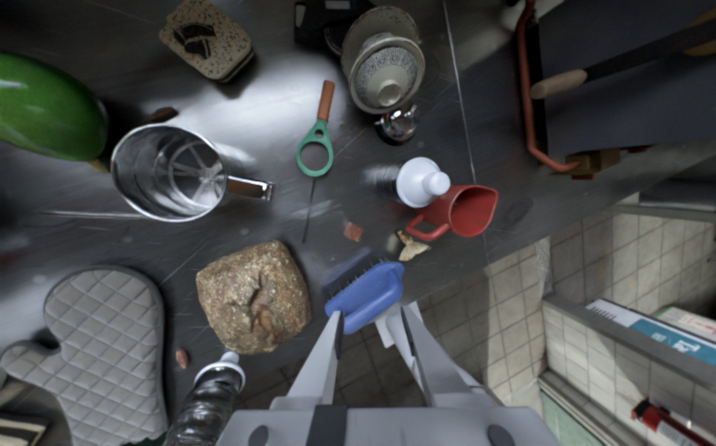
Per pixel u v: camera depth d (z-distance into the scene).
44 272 0.269
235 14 0.274
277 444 0.060
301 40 0.286
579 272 1.921
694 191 0.863
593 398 1.721
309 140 0.312
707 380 1.100
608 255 1.985
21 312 0.270
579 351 1.690
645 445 1.470
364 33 0.265
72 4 0.236
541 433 0.054
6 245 0.256
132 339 0.282
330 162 0.322
